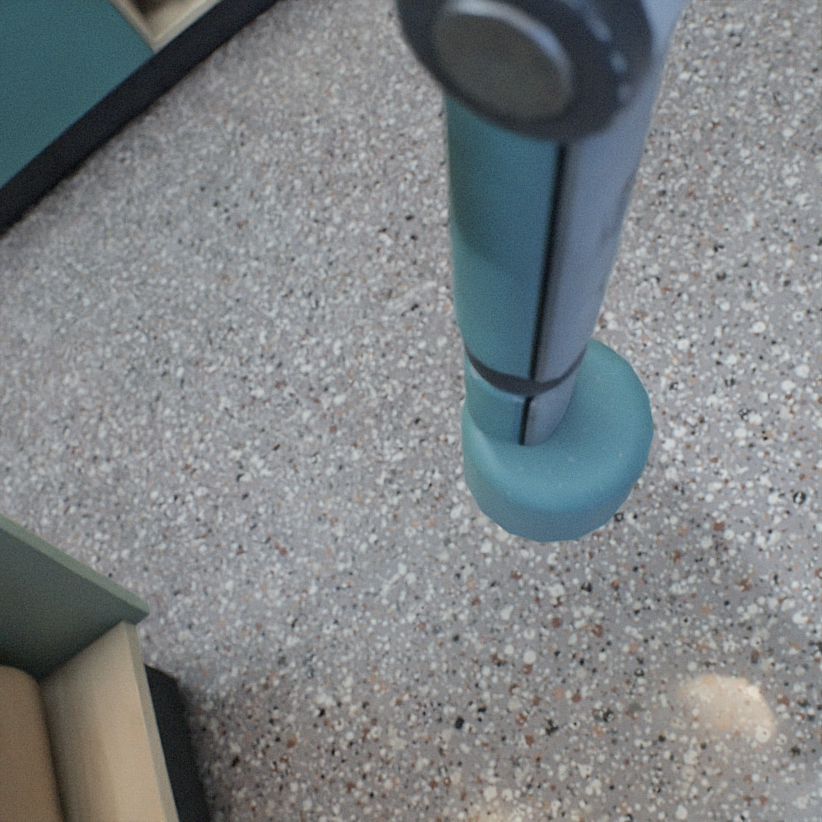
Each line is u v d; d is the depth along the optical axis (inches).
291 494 40.30
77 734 33.24
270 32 65.08
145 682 33.64
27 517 49.41
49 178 69.85
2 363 59.72
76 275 60.58
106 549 44.66
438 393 39.06
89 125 68.43
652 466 32.30
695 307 34.78
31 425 53.92
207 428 45.44
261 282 49.42
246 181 55.65
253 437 43.41
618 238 3.11
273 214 52.25
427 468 37.30
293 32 63.23
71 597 33.55
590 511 4.57
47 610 33.55
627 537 31.40
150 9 69.05
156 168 62.69
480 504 5.11
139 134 67.07
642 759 27.29
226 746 35.14
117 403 50.46
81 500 47.68
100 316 56.19
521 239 2.76
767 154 36.77
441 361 39.91
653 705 27.99
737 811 25.15
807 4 40.01
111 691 33.49
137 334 52.98
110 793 31.03
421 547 35.47
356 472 39.08
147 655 39.68
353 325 43.93
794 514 28.81
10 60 61.49
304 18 63.56
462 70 2.12
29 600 32.95
